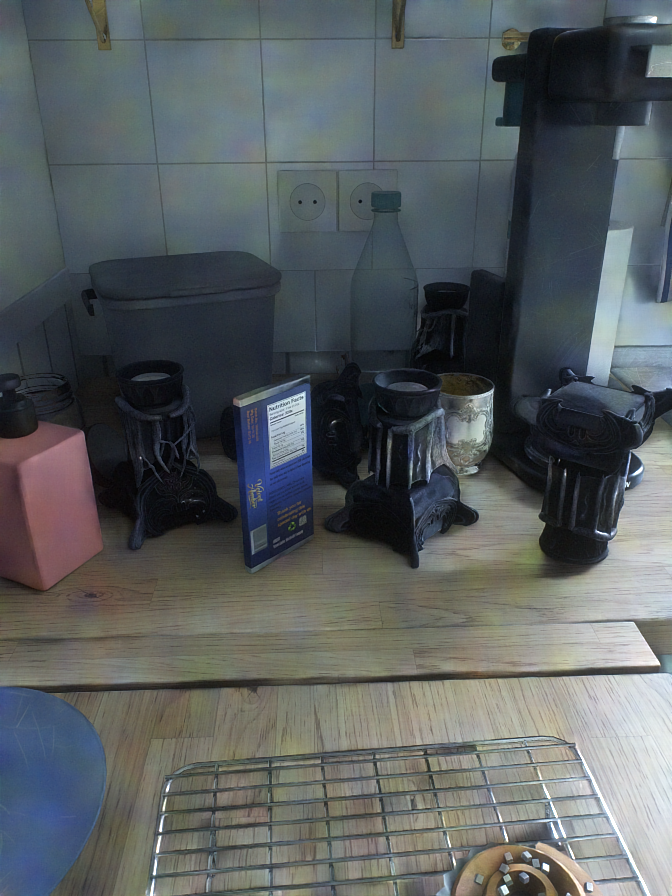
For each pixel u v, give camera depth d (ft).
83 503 2.130
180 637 1.885
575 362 2.786
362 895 1.267
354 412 2.702
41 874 1.262
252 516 2.063
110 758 1.537
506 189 3.367
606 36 1.993
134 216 3.356
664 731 1.592
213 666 1.786
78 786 1.425
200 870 1.250
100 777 1.419
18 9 2.961
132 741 1.577
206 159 3.262
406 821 1.397
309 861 1.263
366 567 2.163
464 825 1.325
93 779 1.421
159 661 1.804
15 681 1.745
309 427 2.131
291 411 2.054
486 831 1.376
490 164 3.317
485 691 1.704
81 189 3.297
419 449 2.144
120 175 3.278
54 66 3.082
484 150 3.290
